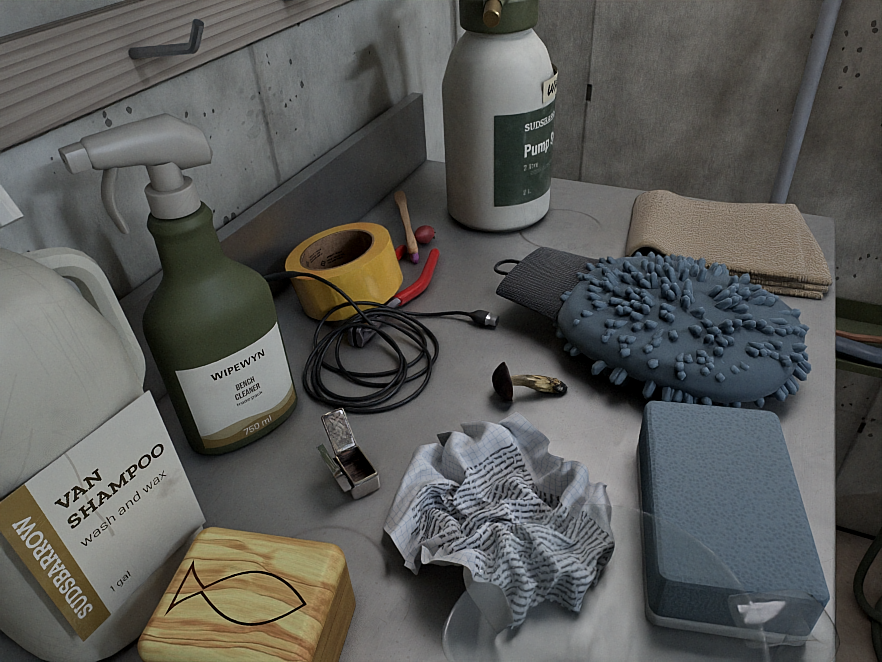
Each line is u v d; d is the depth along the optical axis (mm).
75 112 483
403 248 787
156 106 572
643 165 1217
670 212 776
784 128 1084
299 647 360
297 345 667
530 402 587
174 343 481
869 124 1031
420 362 637
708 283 627
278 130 727
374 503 508
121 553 391
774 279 695
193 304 478
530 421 569
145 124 418
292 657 355
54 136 495
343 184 814
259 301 510
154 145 421
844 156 1071
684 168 1189
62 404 331
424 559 429
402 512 479
